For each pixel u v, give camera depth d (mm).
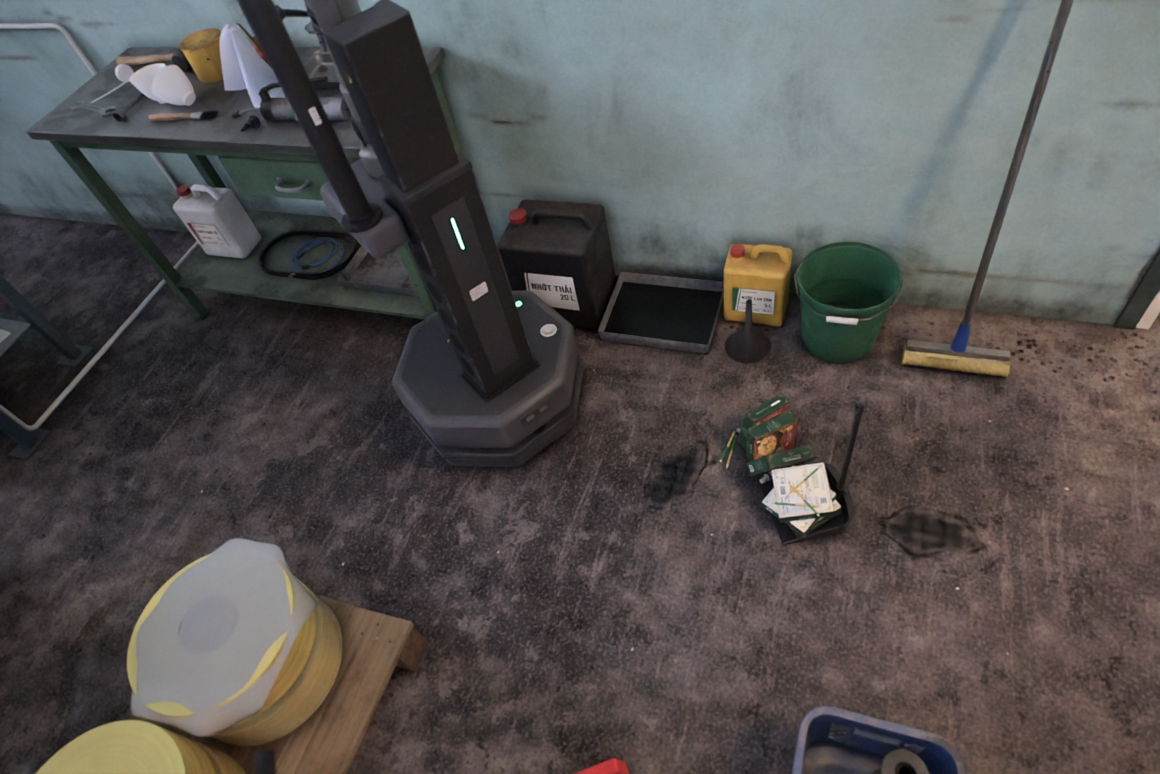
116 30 2374
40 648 2021
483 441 1987
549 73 2006
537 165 2274
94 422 2537
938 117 1771
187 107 2073
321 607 1686
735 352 2225
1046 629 1620
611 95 2001
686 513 1944
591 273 2246
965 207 1937
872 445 1976
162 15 2266
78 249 3227
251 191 2089
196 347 2691
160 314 2847
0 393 2715
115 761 1383
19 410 2640
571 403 2100
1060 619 1628
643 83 1943
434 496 2113
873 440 1985
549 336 2075
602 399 2228
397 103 1353
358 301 2413
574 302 2317
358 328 2608
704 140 2021
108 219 3283
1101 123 1667
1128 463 1823
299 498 2189
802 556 1818
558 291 2299
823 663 1656
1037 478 1840
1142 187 1752
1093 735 1483
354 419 2346
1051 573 1692
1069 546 1723
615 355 2328
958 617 1667
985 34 1597
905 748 1525
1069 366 2023
